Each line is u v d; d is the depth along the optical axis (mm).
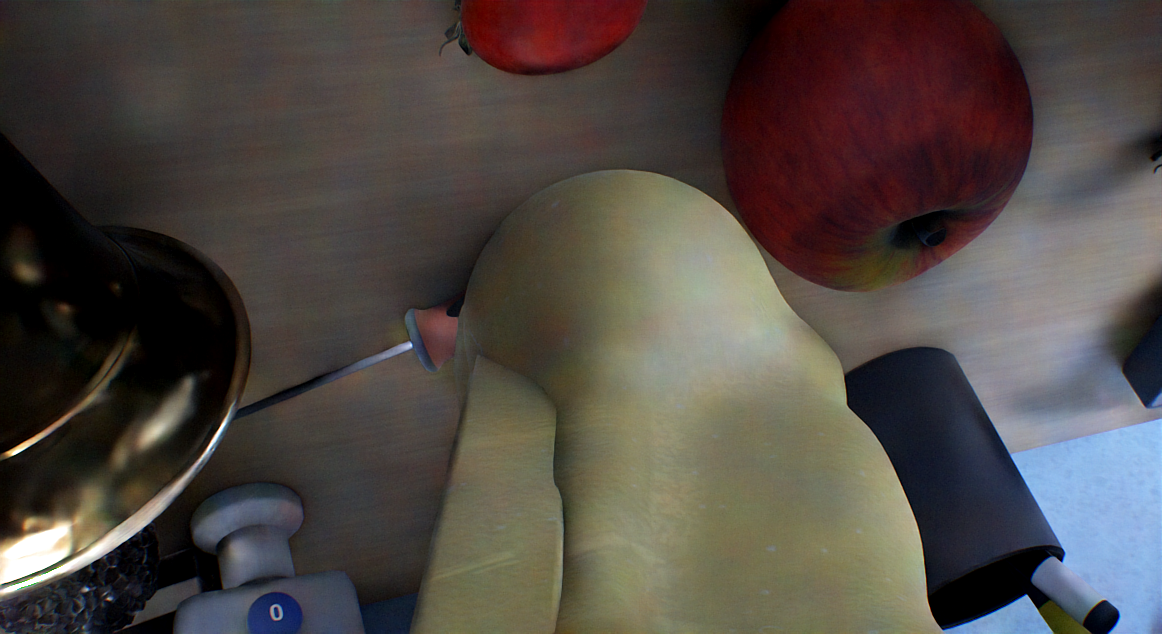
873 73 273
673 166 347
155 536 379
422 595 51
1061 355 532
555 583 51
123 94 267
